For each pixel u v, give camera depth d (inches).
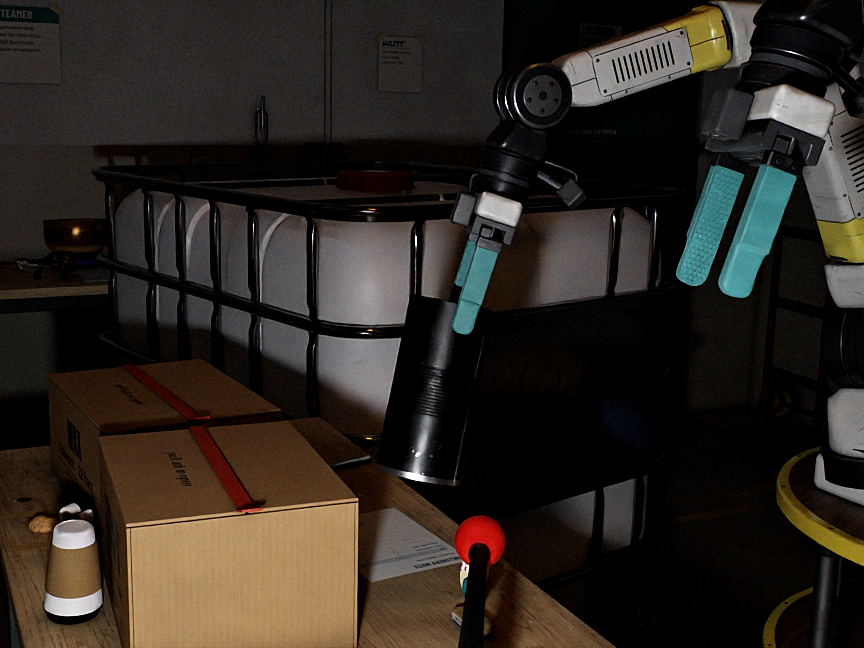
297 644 46.78
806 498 56.32
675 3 189.34
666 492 160.73
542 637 49.49
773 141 31.80
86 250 141.49
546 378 93.89
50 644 47.88
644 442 104.01
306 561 46.19
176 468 49.60
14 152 145.58
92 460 59.88
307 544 46.06
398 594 53.43
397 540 59.87
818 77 32.85
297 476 48.92
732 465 173.35
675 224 196.83
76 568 49.10
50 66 145.32
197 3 151.91
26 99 145.01
